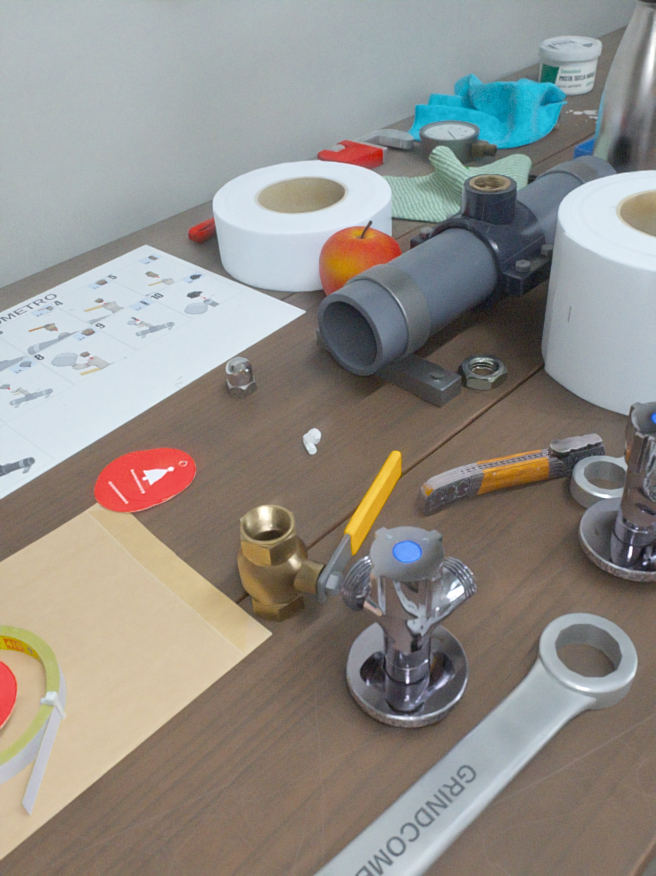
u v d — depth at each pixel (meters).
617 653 0.367
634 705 0.358
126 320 0.649
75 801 0.339
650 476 0.373
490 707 0.361
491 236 0.561
